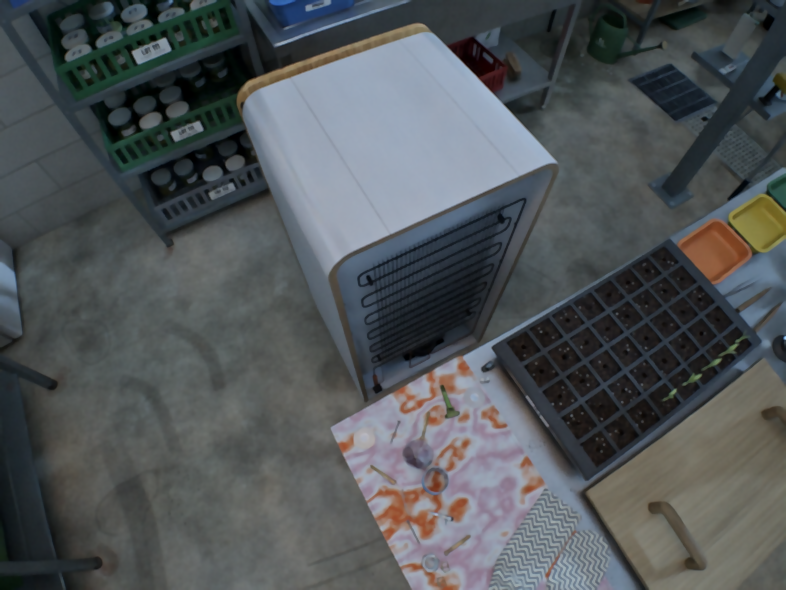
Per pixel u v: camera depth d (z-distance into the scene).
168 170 2.066
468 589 0.782
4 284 1.921
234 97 1.706
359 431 0.915
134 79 1.434
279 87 1.017
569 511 0.835
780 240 1.060
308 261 1.142
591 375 0.900
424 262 1.098
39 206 2.069
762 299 1.026
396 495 0.860
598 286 0.986
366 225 0.838
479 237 1.098
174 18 1.359
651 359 0.912
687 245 1.093
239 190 2.114
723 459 0.831
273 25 1.475
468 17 1.705
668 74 2.662
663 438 0.856
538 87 2.319
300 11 1.432
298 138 0.942
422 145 0.924
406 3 1.518
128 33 1.376
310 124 0.960
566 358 0.918
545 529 0.822
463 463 0.883
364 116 0.966
